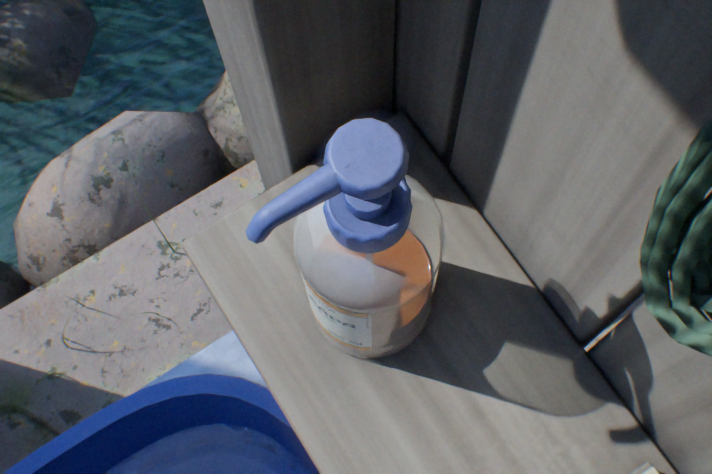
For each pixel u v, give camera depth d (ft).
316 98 1.340
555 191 1.137
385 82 1.437
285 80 1.239
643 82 0.817
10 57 7.555
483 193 1.397
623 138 0.907
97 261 6.006
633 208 0.972
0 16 7.704
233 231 1.443
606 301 1.191
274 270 1.418
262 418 2.484
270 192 1.465
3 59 7.570
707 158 0.514
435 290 1.402
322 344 1.375
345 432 1.329
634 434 1.320
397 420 1.333
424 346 1.371
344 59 1.289
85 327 5.850
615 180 0.973
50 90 7.703
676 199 0.569
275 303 1.399
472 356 1.364
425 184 1.464
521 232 1.340
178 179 6.802
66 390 5.711
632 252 1.036
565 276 1.277
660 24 0.747
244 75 1.391
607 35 0.827
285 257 1.425
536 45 0.963
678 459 1.286
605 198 1.020
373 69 1.372
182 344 5.797
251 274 1.417
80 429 2.384
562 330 1.376
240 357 2.938
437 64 1.263
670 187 0.564
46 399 5.695
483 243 1.427
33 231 6.567
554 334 1.374
